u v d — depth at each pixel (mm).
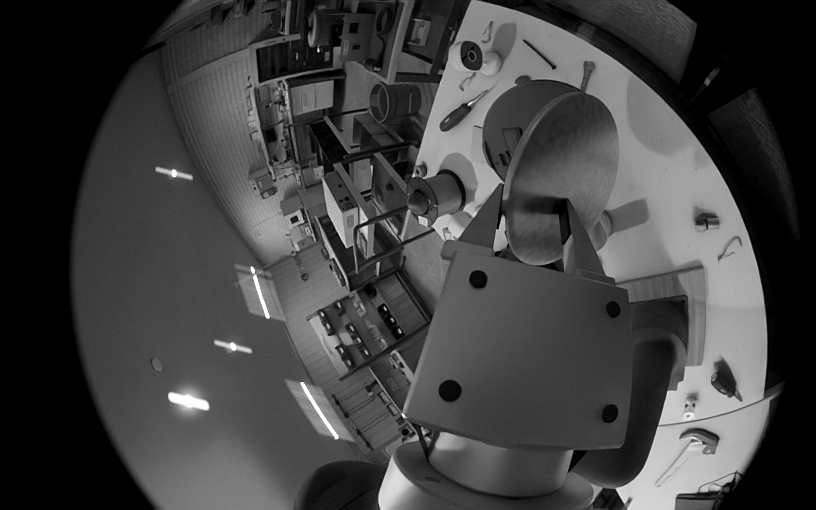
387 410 2342
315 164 3067
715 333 143
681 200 163
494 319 63
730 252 107
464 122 412
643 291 254
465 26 259
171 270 939
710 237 136
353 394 2315
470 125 404
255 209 3267
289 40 1141
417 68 1192
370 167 2547
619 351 53
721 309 131
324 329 2479
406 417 50
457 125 430
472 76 326
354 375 2427
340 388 2300
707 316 158
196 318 1150
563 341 57
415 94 1293
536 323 61
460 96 379
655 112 138
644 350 199
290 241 4488
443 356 58
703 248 150
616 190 247
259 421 1319
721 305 131
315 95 1925
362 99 1950
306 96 1856
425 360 58
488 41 254
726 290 121
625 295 63
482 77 316
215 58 774
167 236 942
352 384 2369
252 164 2536
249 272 3319
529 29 192
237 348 1712
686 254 179
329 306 2608
